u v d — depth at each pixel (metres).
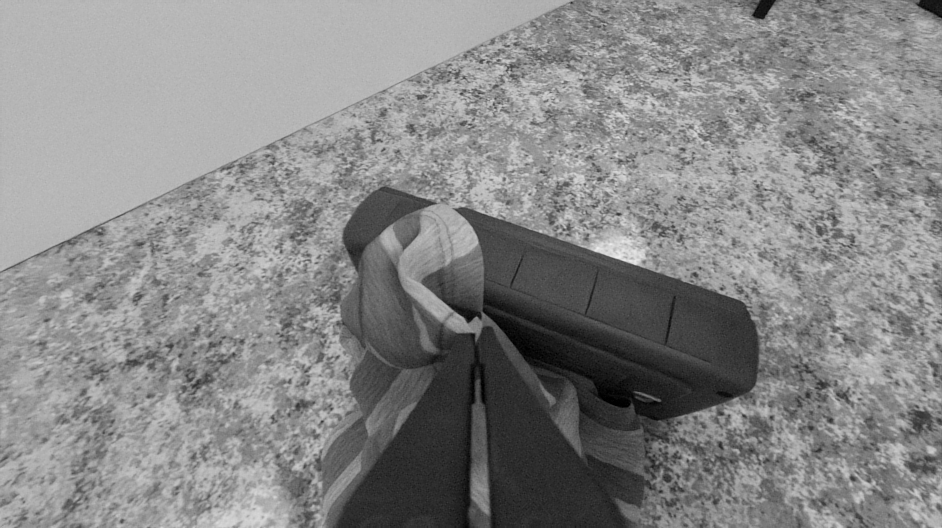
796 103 0.354
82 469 0.221
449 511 0.058
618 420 0.195
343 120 0.348
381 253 0.176
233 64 0.275
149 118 0.267
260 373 0.245
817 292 0.268
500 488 0.063
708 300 0.170
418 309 0.152
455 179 0.316
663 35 0.402
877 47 0.391
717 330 0.160
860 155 0.325
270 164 0.325
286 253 0.285
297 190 0.312
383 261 0.176
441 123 0.346
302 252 0.286
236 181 0.317
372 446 0.172
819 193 0.307
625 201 0.305
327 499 0.203
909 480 0.216
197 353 0.252
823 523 0.207
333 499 0.202
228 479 0.218
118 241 0.291
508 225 0.190
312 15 0.283
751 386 0.154
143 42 0.237
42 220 0.272
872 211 0.299
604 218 0.298
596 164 0.323
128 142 0.270
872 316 0.260
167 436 0.229
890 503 0.211
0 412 0.236
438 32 0.357
